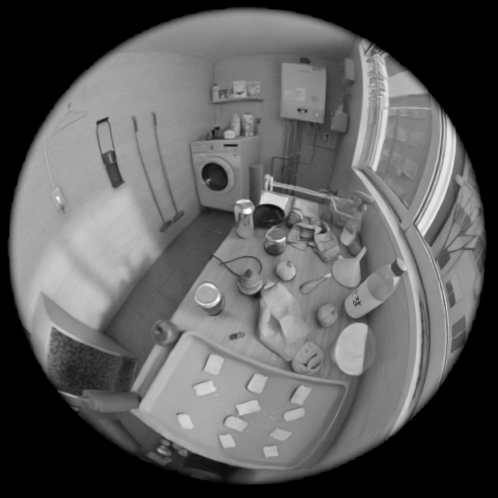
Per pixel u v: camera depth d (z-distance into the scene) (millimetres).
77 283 585
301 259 473
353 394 168
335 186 1274
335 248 483
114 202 829
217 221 1910
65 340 192
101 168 607
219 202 1754
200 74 842
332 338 294
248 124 1306
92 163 515
